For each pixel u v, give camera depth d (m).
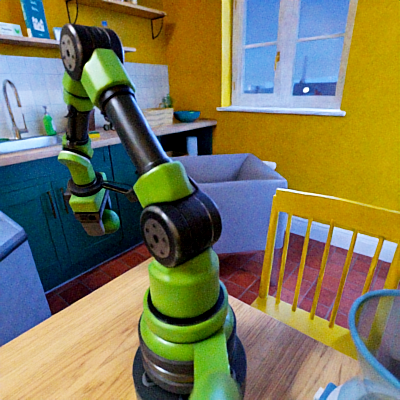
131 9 2.124
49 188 1.547
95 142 1.656
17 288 1.134
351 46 1.708
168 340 0.334
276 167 2.307
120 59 0.357
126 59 2.346
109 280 1.854
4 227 1.109
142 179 0.305
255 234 1.565
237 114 2.379
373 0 1.574
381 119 1.732
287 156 2.213
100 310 0.583
